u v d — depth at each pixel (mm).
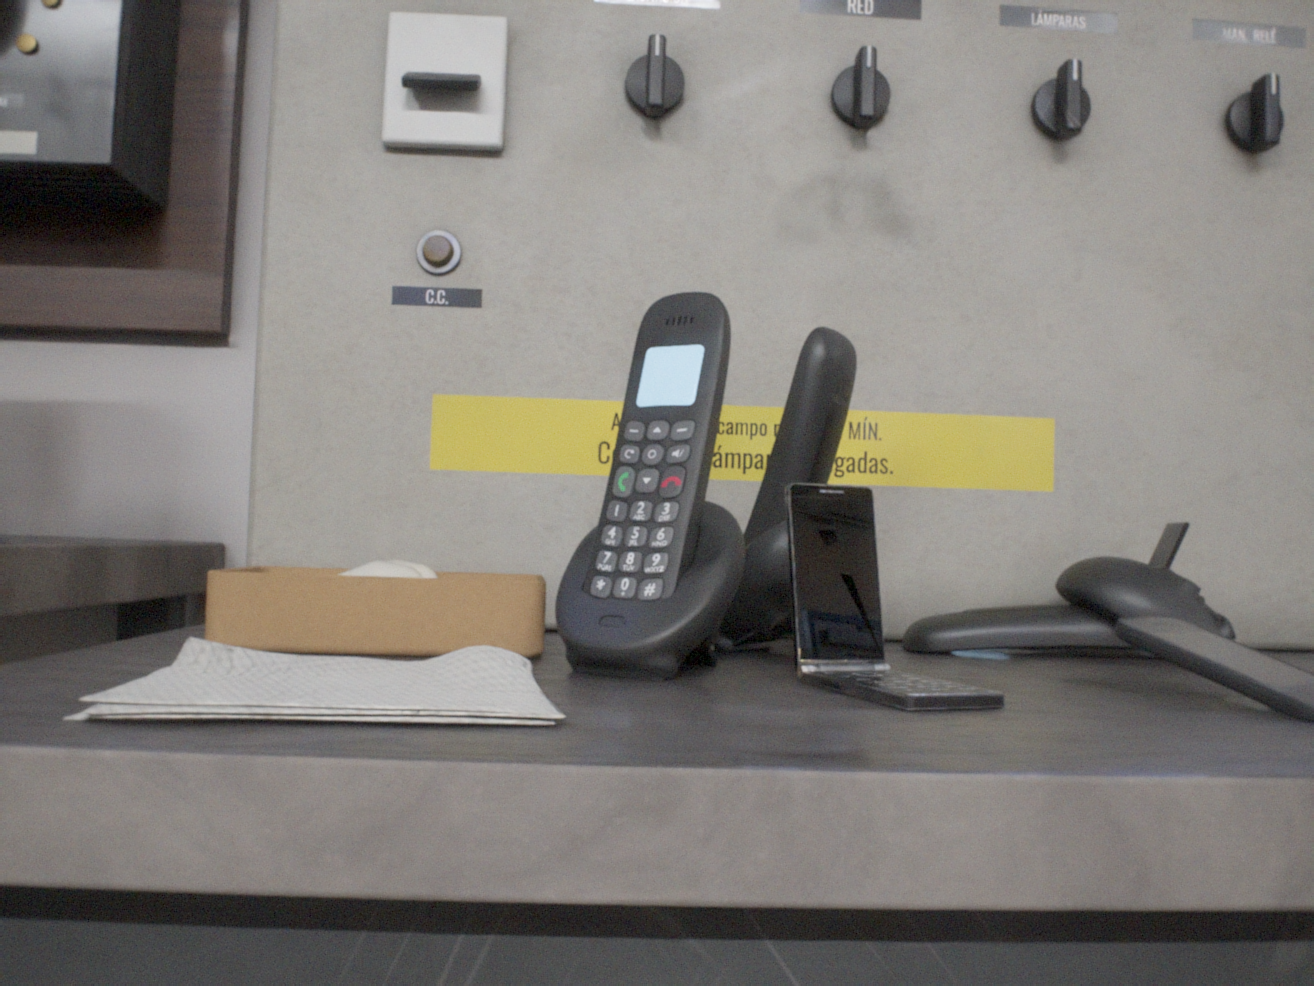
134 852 322
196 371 980
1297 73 825
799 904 330
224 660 472
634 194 800
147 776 323
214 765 324
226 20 970
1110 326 812
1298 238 820
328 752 330
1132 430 810
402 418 787
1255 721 452
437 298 791
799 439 666
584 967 361
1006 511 803
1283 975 371
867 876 331
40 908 354
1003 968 367
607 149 800
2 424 971
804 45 809
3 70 848
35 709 383
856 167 808
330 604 592
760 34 808
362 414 786
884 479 800
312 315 787
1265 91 793
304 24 794
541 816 328
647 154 801
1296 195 822
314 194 790
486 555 786
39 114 848
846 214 806
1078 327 811
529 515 789
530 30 801
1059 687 554
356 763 326
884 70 811
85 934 354
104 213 959
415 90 784
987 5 816
